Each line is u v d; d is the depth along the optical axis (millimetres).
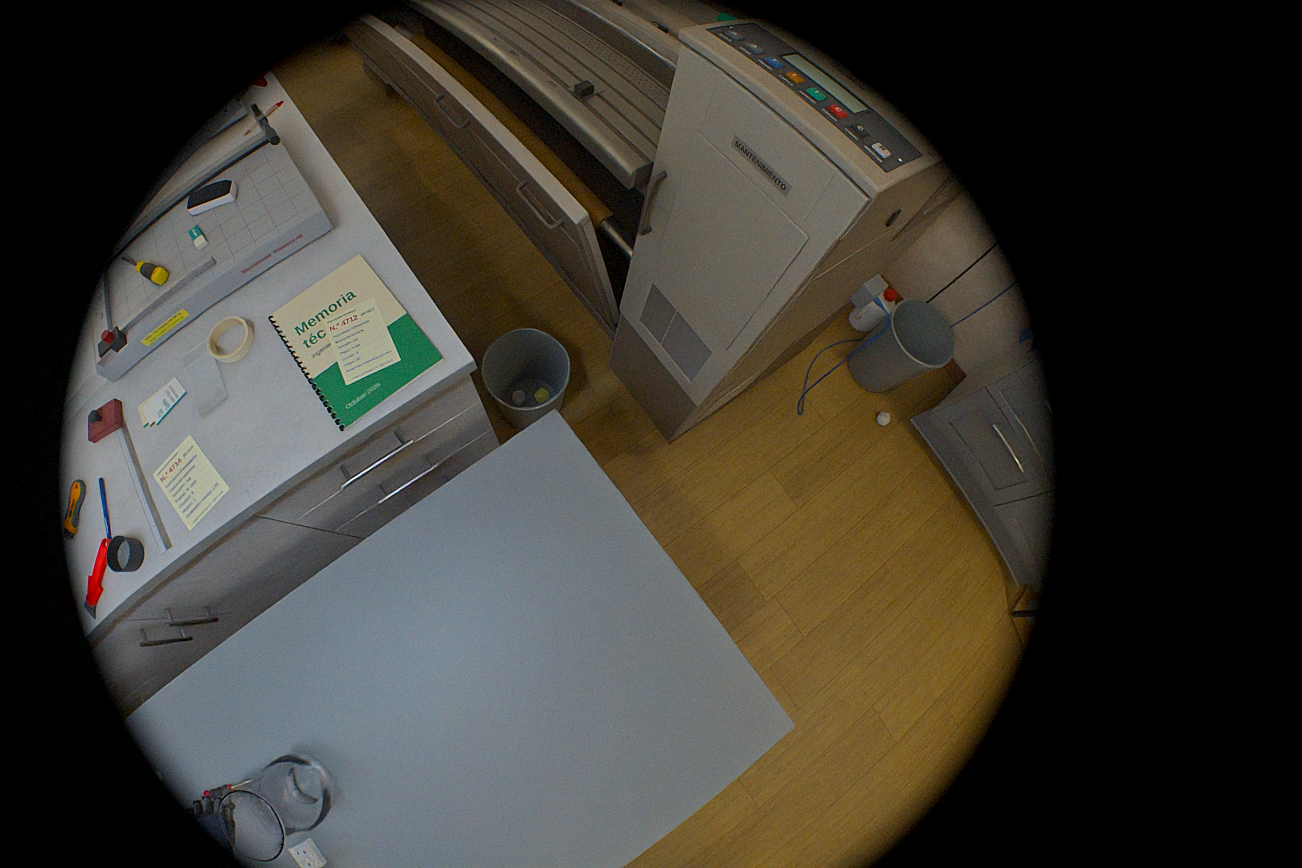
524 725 780
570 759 767
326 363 750
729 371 960
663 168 744
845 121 477
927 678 1474
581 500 874
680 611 828
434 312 782
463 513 866
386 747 767
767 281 699
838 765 1409
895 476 1650
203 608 982
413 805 744
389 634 814
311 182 857
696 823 1371
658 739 776
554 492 877
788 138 510
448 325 776
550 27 861
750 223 655
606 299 1175
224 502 701
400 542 853
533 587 836
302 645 806
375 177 1961
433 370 756
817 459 1662
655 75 819
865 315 1705
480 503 871
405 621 820
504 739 774
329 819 733
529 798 751
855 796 1381
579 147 1452
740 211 657
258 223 761
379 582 835
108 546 645
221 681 786
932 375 1755
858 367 1687
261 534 874
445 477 1245
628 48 842
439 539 855
